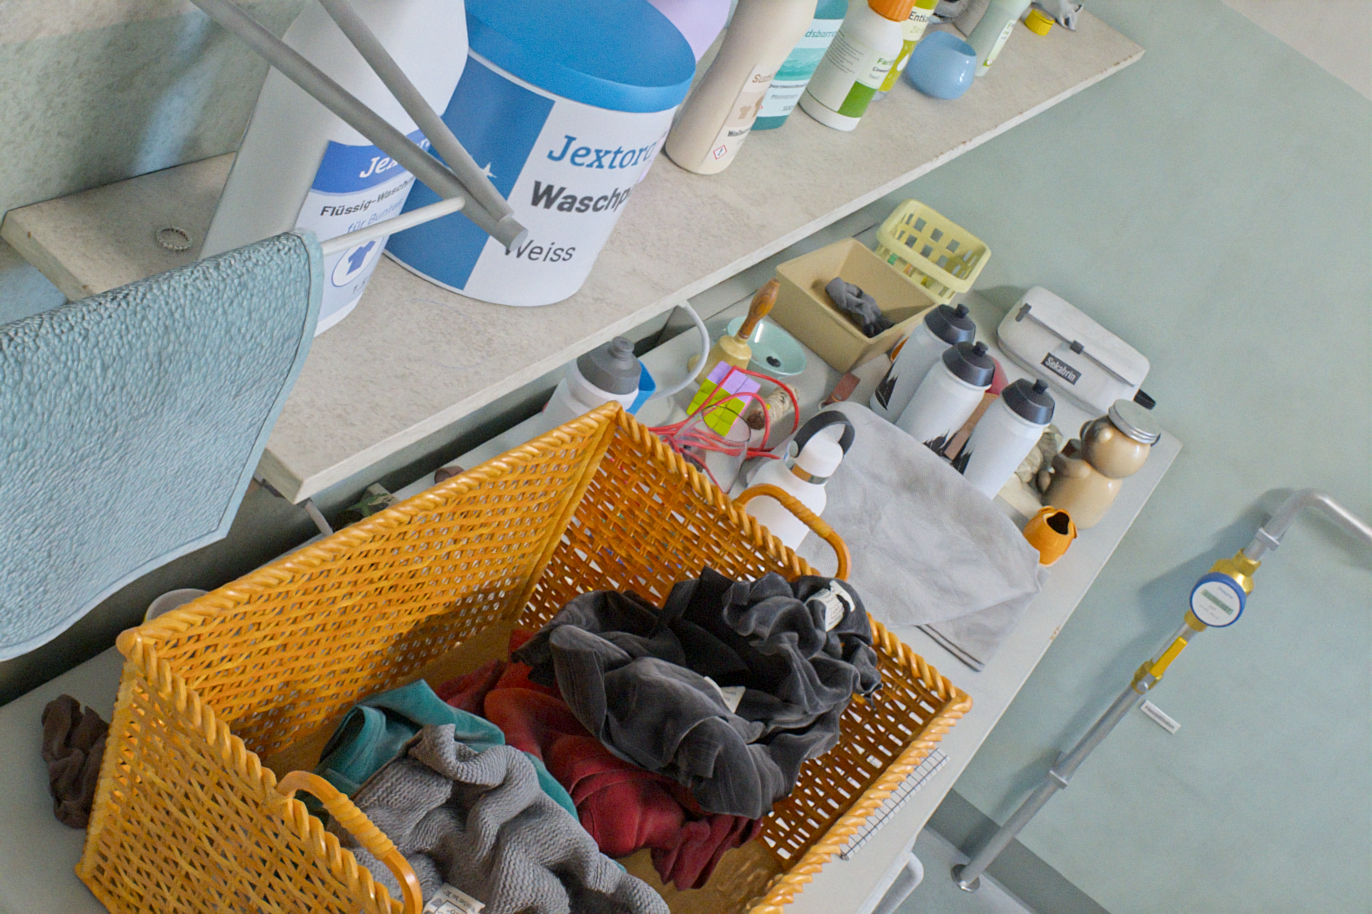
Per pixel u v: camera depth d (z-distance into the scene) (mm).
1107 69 2201
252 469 658
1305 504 2359
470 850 1035
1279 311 2383
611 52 1028
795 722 1259
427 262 1056
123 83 954
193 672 1099
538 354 1049
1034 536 2030
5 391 492
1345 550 2406
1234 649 2536
